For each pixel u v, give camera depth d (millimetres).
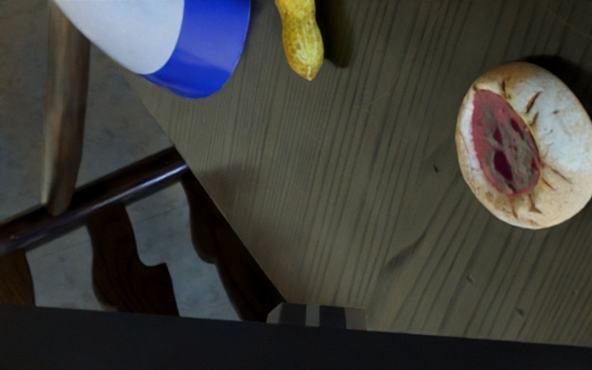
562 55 352
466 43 389
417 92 421
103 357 104
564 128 346
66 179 991
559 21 349
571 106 348
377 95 444
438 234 438
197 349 108
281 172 529
